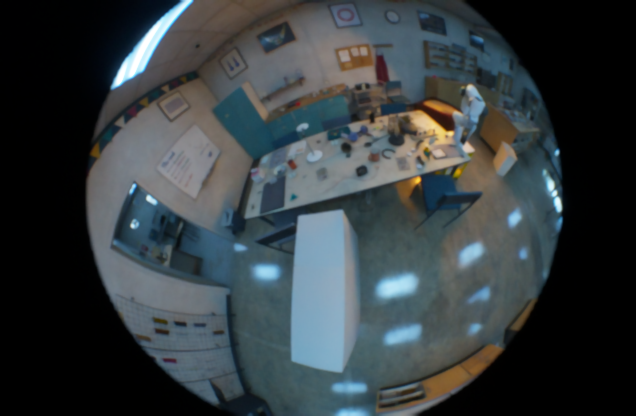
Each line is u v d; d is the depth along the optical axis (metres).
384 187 1.743
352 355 0.721
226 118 2.141
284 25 1.043
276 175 1.434
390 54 1.581
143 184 0.614
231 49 1.172
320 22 1.076
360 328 0.919
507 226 0.619
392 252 1.284
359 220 1.624
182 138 1.270
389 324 0.847
